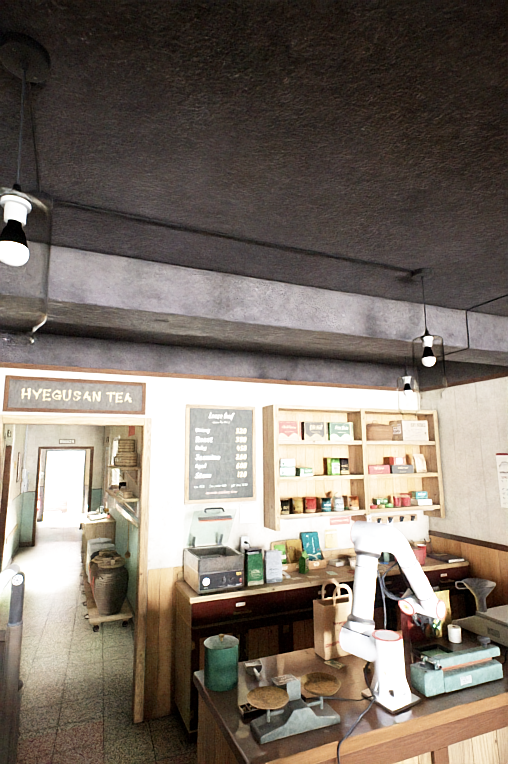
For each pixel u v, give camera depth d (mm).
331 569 3660
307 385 4072
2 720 1500
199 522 3213
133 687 3220
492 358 3119
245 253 2013
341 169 1433
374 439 4042
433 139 1305
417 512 4360
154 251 1986
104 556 5481
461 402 4101
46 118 1213
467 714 1695
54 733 3035
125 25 958
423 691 1745
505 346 2929
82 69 1063
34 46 988
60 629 4829
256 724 1534
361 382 4327
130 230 1802
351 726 1549
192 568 3157
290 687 1589
